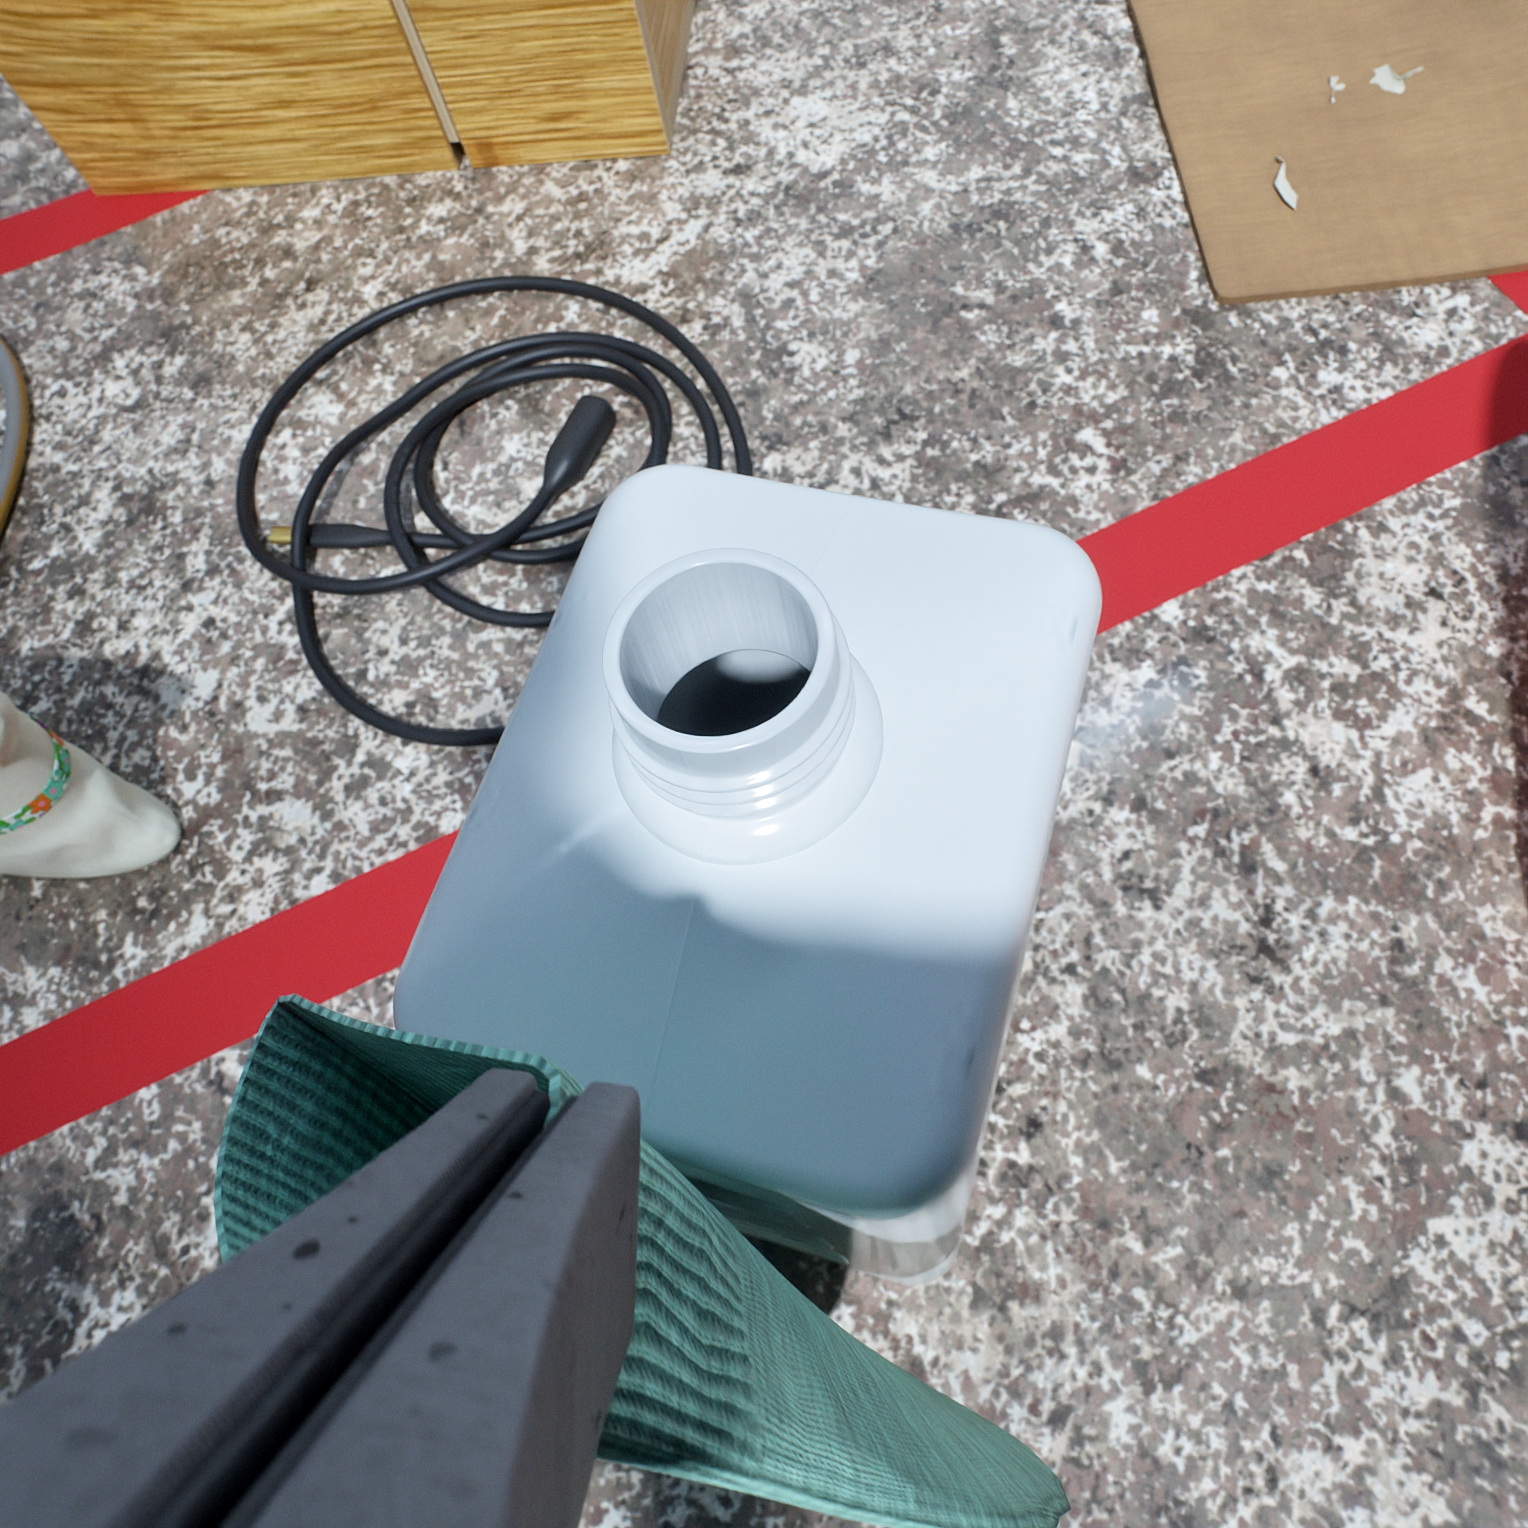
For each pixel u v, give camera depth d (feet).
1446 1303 0.890
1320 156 1.372
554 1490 0.181
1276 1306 0.903
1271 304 1.307
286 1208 0.374
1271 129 1.400
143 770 1.226
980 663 0.475
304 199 1.575
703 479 0.553
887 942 0.431
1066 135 1.455
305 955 1.118
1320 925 1.020
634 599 0.410
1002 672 0.477
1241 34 1.462
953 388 1.308
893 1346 0.924
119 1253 1.022
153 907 1.159
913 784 0.450
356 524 1.328
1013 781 0.465
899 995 0.426
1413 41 1.424
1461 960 0.993
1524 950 0.990
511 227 1.500
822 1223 0.526
